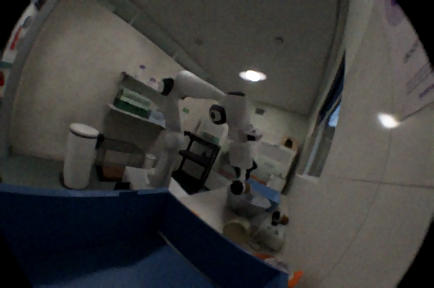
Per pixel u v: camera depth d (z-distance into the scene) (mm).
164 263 211
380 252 60
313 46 1000
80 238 133
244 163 529
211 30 1484
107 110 1600
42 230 76
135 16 1278
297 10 715
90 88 1280
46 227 83
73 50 881
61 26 598
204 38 1714
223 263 207
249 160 513
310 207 482
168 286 161
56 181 870
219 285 197
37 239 65
